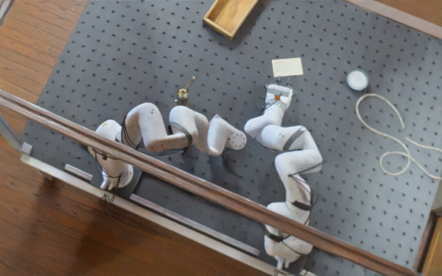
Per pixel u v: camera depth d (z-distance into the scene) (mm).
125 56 3385
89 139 2212
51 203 3947
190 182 2172
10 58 4247
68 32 4301
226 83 3334
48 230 3896
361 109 3283
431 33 2305
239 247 3067
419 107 3282
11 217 3922
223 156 3227
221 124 2924
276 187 3163
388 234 3084
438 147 3215
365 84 3301
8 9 2394
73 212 3929
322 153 3214
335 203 3135
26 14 4344
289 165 2729
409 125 3253
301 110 3285
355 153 3212
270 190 3159
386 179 3168
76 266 3828
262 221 2123
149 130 2670
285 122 3266
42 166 3210
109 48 3400
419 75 3336
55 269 3823
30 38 4289
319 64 3361
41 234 3888
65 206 3941
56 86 3337
